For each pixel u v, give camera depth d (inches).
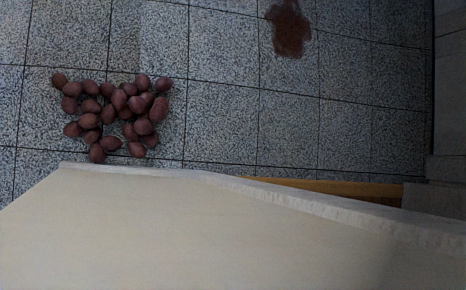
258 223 12.78
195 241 9.82
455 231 8.72
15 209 12.77
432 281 6.23
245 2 45.23
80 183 24.14
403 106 44.64
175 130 44.46
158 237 10.18
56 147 44.37
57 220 11.60
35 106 44.59
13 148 44.37
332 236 10.34
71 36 44.96
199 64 44.82
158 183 28.62
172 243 9.52
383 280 6.20
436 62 44.17
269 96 44.66
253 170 44.25
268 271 7.00
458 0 41.40
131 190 22.25
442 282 6.19
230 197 21.35
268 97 44.66
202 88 44.69
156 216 13.66
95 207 14.85
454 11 41.92
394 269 6.91
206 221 13.02
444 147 42.32
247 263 7.65
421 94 44.72
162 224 12.14
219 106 44.60
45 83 44.71
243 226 12.17
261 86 44.72
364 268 6.96
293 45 44.96
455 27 41.73
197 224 12.38
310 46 44.99
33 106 44.59
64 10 45.12
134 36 44.97
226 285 6.24
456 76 41.33
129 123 42.94
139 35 44.97
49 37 44.96
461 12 40.97
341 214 12.98
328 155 44.32
